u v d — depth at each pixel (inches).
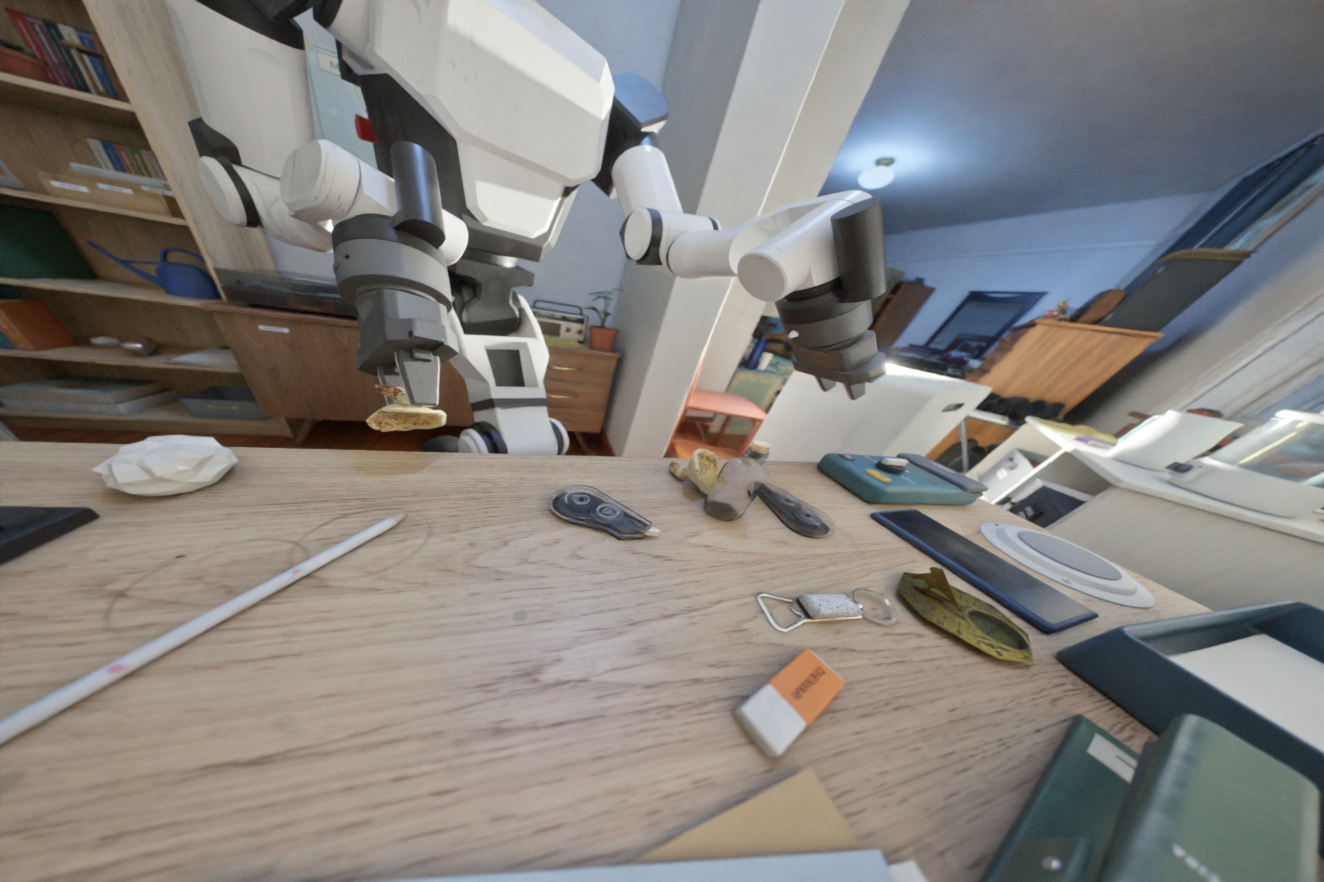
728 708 6.25
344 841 4.14
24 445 9.72
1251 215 66.66
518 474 12.60
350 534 8.63
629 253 19.59
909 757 5.99
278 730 4.97
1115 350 60.59
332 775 4.64
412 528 9.17
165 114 33.98
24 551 6.77
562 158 17.03
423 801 4.55
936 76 80.46
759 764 5.54
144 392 51.72
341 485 10.36
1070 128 89.69
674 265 18.21
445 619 6.95
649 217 17.28
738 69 28.06
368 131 17.68
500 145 15.26
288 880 3.82
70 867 3.68
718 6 32.28
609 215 55.05
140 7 31.32
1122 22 61.29
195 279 43.42
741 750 5.68
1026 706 7.26
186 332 52.01
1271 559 23.31
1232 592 24.78
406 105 13.86
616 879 4.06
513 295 24.32
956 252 168.12
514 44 13.15
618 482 13.25
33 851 3.73
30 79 29.91
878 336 187.27
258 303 40.47
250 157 14.47
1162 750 5.27
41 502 8.00
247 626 6.22
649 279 46.54
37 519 7.11
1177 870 3.95
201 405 50.85
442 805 4.55
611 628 7.38
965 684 7.51
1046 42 67.48
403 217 10.70
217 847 3.95
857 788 5.45
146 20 31.85
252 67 12.35
